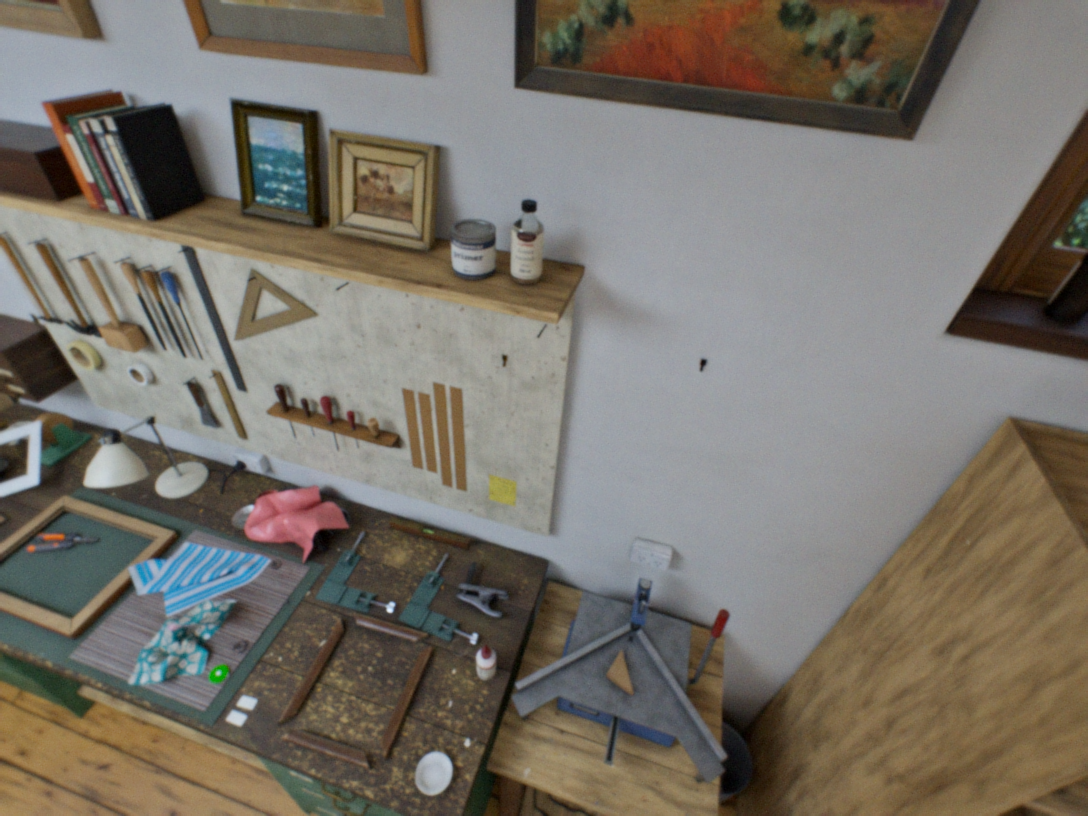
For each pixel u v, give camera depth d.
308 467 1.897
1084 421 1.052
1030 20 0.742
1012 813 1.084
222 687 1.463
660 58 0.870
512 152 1.058
